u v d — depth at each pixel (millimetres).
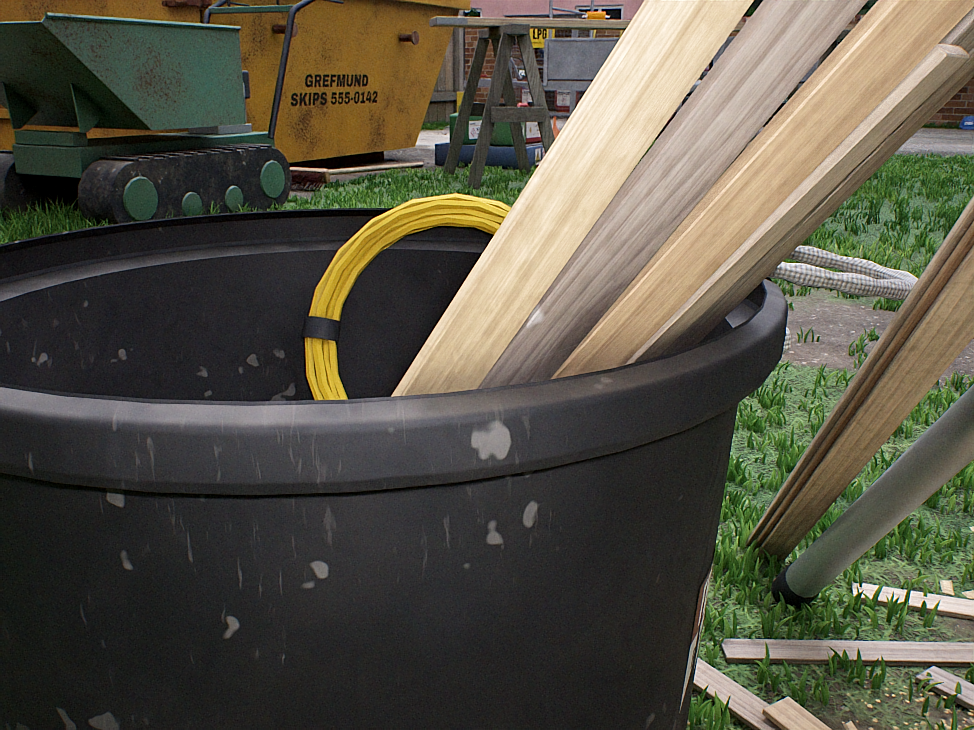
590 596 427
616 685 463
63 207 3164
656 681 495
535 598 409
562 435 360
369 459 336
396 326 844
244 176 3481
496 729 426
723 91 290
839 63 288
